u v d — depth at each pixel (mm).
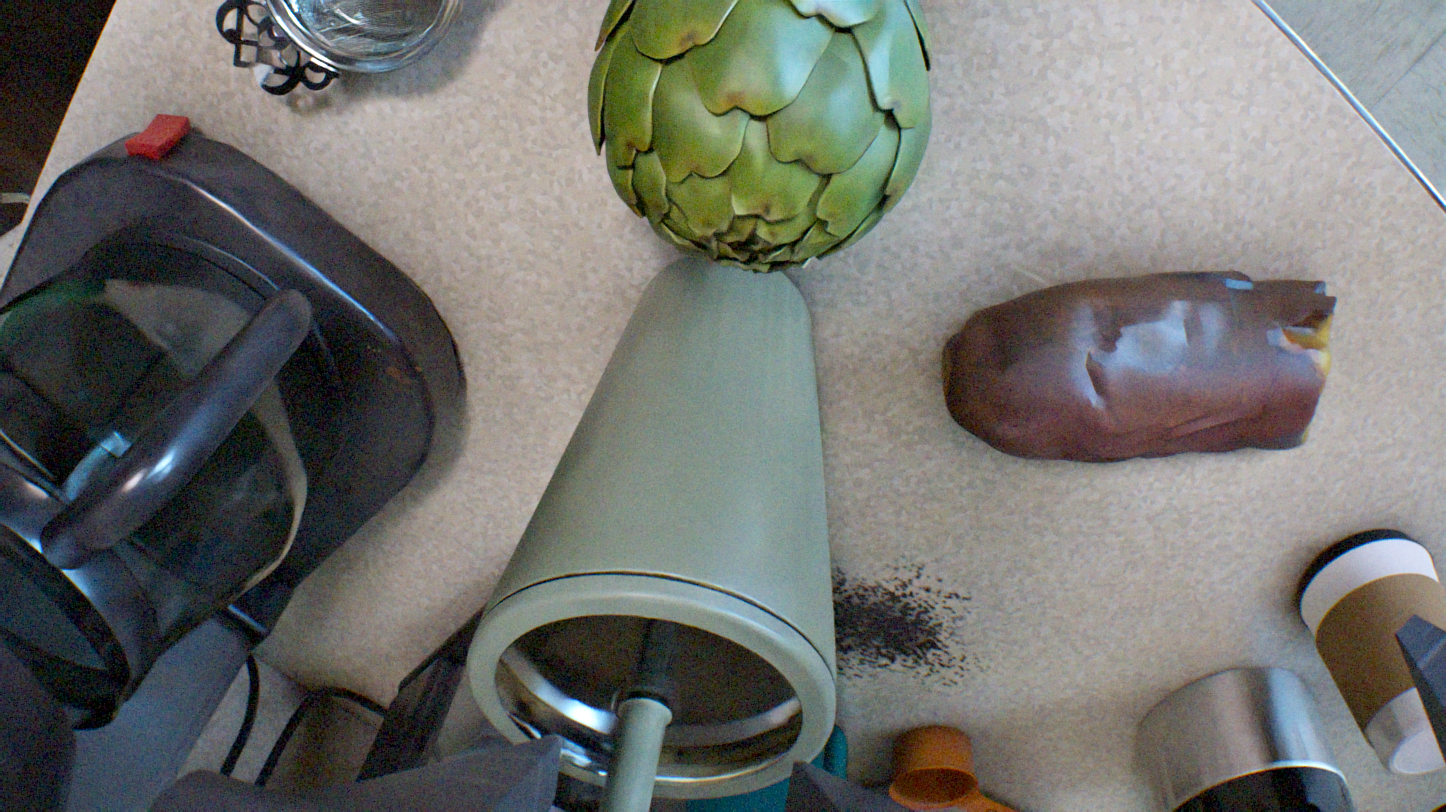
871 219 266
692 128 241
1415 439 348
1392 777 433
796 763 123
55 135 1546
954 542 403
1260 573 386
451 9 322
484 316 397
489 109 361
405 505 448
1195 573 391
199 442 241
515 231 379
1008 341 315
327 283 354
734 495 235
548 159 365
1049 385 302
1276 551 380
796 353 318
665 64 251
